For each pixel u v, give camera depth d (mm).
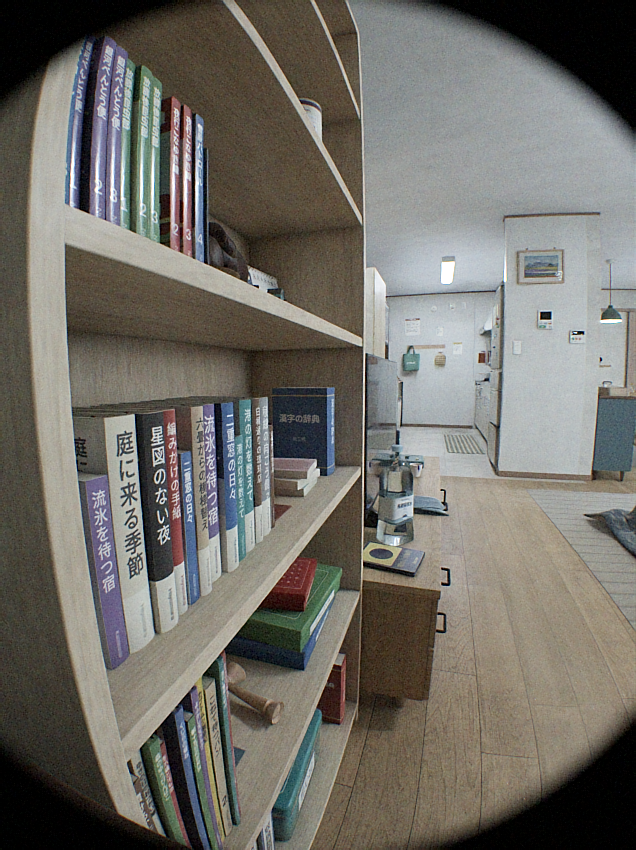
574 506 2667
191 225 357
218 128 479
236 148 530
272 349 922
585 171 2349
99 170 246
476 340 6592
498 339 3653
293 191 676
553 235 3156
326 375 915
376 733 967
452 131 2073
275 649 690
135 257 216
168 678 264
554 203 2928
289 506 633
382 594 969
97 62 229
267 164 579
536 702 1019
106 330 500
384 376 1507
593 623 1355
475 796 749
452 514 2625
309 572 790
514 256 3292
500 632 1366
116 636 273
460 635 1368
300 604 718
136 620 291
